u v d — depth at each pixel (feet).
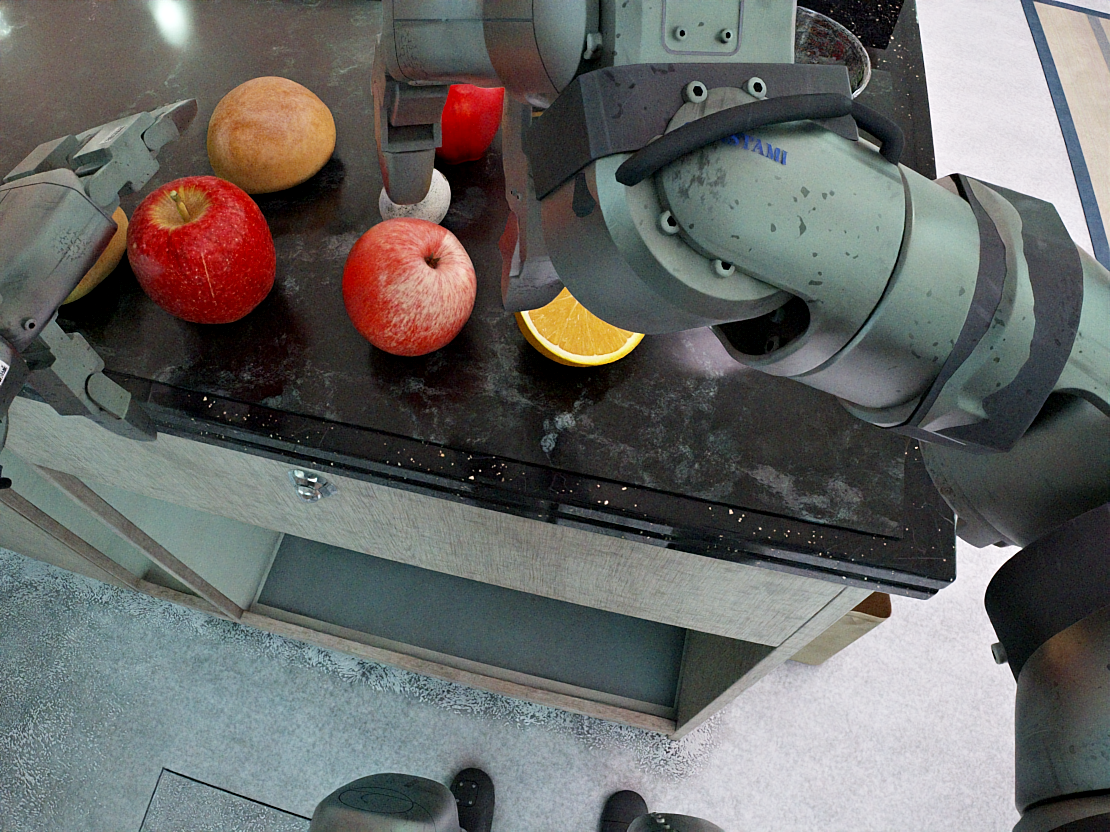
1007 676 3.871
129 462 1.905
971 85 6.437
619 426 1.346
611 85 0.466
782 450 1.316
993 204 0.557
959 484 0.689
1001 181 5.798
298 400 1.385
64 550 3.503
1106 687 0.478
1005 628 0.609
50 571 4.262
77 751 3.751
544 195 0.575
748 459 1.309
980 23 6.967
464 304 1.317
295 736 3.814
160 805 3.625
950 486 0.701
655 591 1.737
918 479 1.291
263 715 3.867
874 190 0.498
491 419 1.358
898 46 1.933
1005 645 0.613
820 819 3.557
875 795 3.602
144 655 4.026
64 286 1.033
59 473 2.364
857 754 3.709
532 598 3.961
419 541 1.837
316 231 1.598
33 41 2.042
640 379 1.395
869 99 1.800
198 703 3.896
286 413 1.382
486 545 1.738
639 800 3.584
